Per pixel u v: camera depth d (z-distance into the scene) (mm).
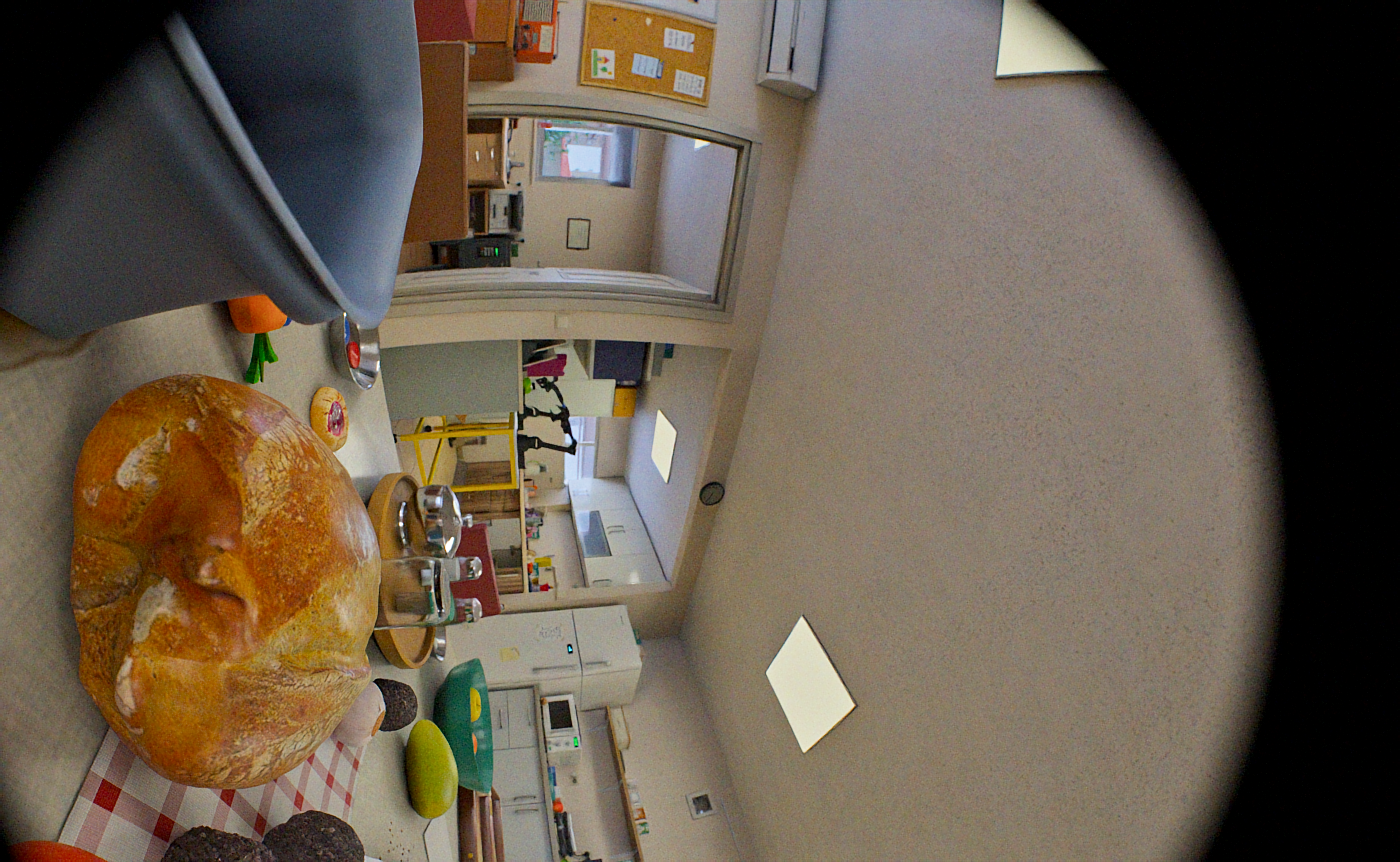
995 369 898
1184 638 377
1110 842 437
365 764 316
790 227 1746
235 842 100
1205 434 316
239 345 174
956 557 1135
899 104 860
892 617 1445
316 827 169
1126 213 346
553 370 2738
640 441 4962
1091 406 612
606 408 4618
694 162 2613
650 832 2560
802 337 1858
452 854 522
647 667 3734
